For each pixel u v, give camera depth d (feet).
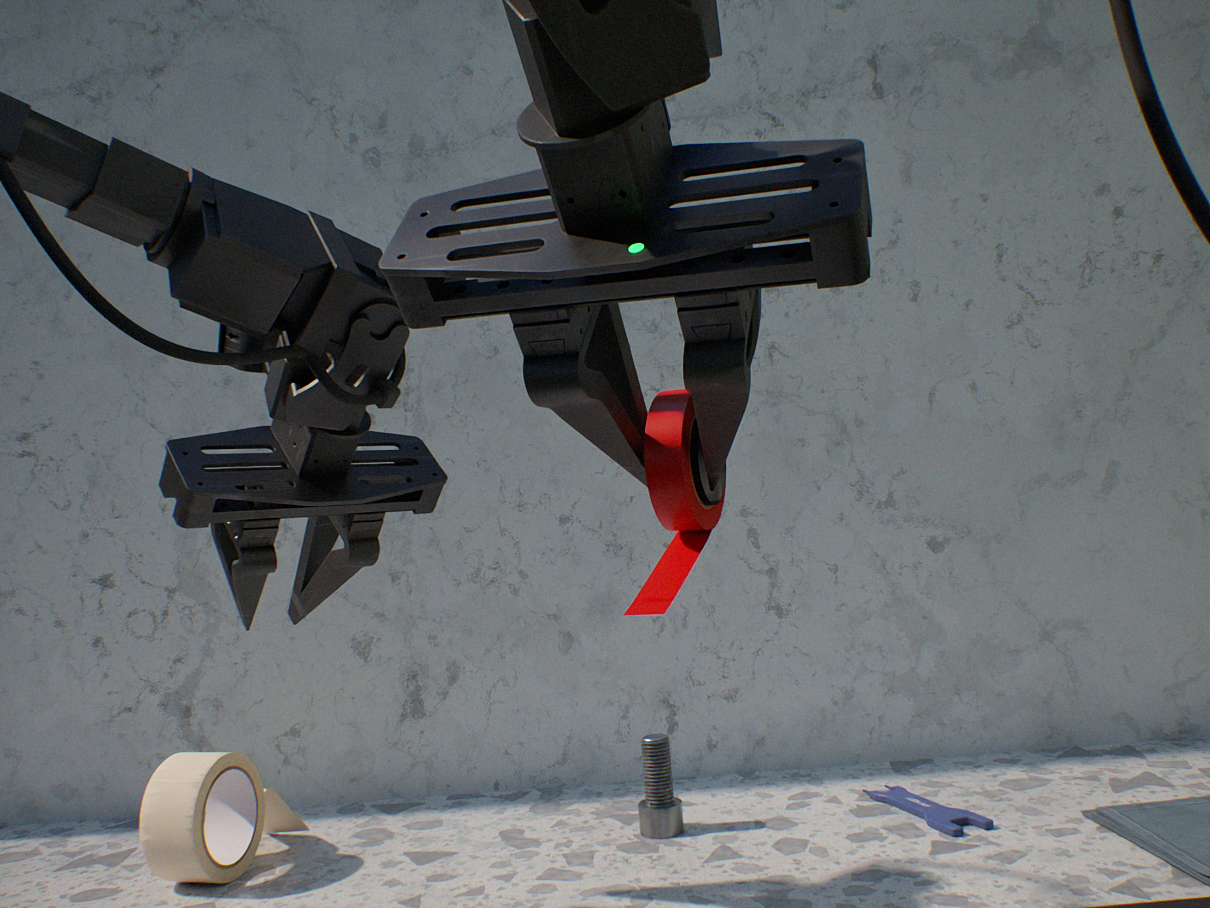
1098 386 3.047
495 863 2.493
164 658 3.046
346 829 2.810
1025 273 3.046
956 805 2.645
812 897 2.173
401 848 2.638
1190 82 3.046
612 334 1.342
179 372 3.044
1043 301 3.046
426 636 3.047
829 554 3.047
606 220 1.144
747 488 3.047
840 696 3.048
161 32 3.042
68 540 3.045
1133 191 3.046
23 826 3.026
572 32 0.968
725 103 3.044
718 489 1.436
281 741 3.047
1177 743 2.999
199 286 1.637
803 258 1.117
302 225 1.807
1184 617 3.049
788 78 3.044
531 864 2.470
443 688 3.047
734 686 3.048
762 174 1.155
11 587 3.045
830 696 3.048
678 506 1.347
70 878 2.585
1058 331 3.047
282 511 2.018
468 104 3.043
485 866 2.478
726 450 1.319
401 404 3.045
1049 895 2.093
